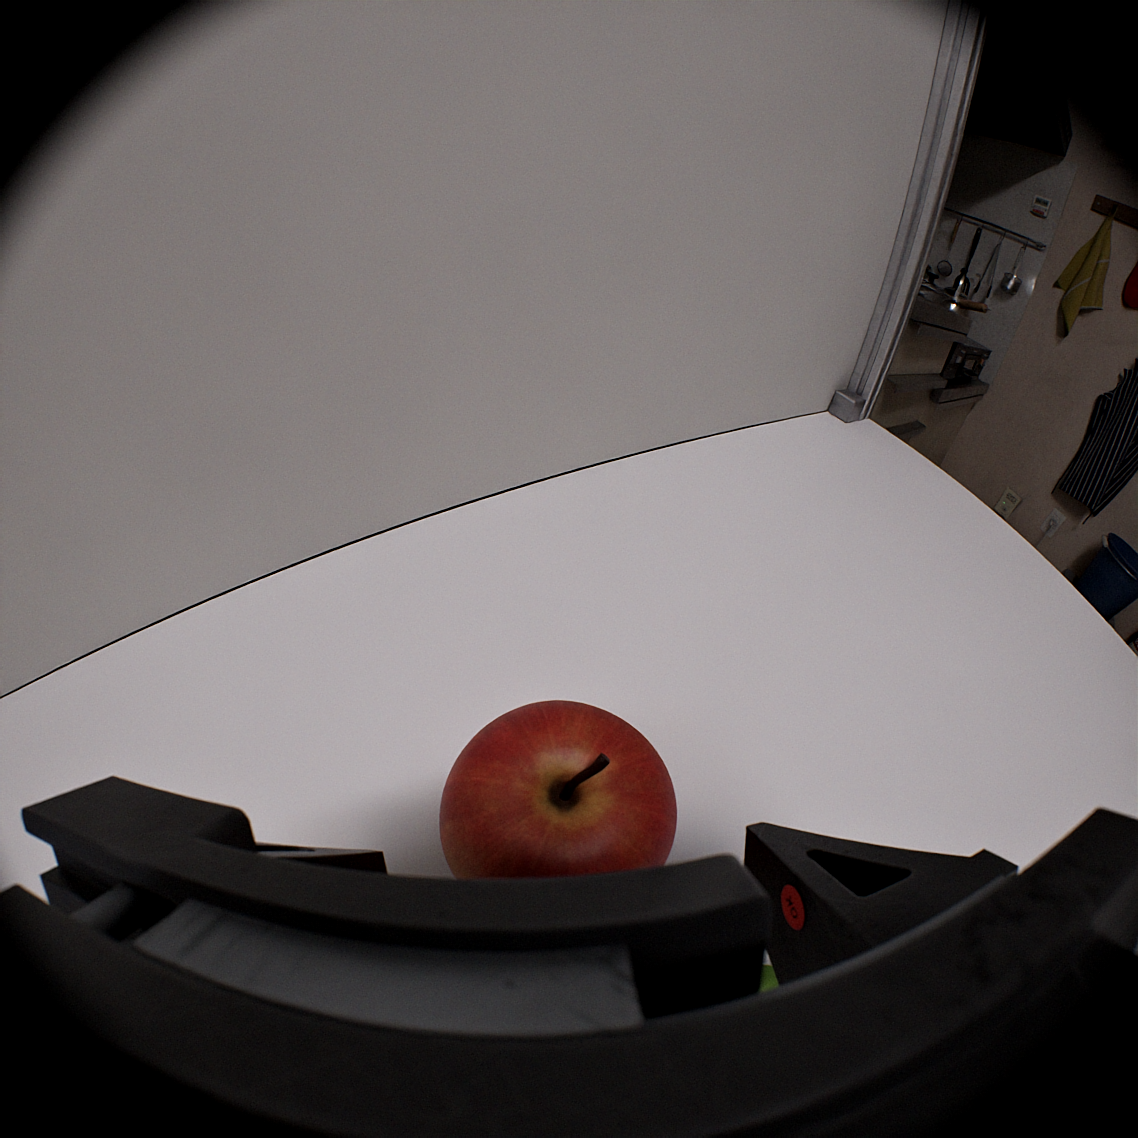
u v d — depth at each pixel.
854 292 0.289
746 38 0.107
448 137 0.113
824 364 0.340
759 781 0.148
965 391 1.015
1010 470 1.211
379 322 0.158
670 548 0.236
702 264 0.213
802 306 0.274
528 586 0.213
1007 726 0.154
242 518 0.180
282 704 0.158
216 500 0.165
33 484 0.095
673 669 0.184
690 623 0.201
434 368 0.188
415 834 0.130
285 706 0.158
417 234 0.139
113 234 0.068
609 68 0.110
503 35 0.086
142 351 0.104
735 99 0.136
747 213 0.197
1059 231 0.627
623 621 0.201
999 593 0.223
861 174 0.197
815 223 0.220
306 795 0.133
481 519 0.246
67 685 0.138
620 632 0.196
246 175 0.086
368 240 0.131
